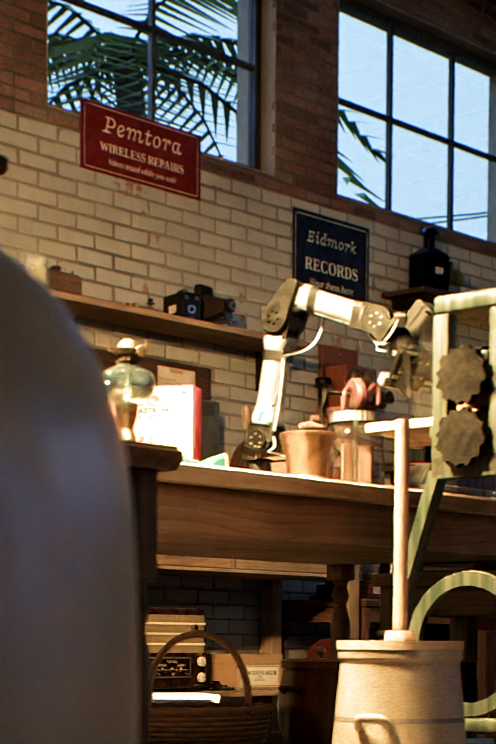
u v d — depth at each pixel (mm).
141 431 3734
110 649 868
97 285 6172
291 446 3599
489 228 8122
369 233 7317
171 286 6447
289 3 6885
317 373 7098
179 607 6544
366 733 3071
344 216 7187
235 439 6739
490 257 7987
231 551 3922
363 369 7103
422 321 3593
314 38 7004
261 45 6874
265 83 6866
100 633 851
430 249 7383
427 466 3970
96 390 881
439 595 3373
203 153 6547
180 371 6454
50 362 817
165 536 3381
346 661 3121
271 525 3456
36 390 793
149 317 6076
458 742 3098
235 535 3378
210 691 6124
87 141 6102
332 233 7123
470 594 4568
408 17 7490
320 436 3585
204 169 6559
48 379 809
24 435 776
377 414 3767
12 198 5870
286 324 3781
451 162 7863
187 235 6501
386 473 7464
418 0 7506
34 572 780
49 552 793
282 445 3627
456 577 3345
